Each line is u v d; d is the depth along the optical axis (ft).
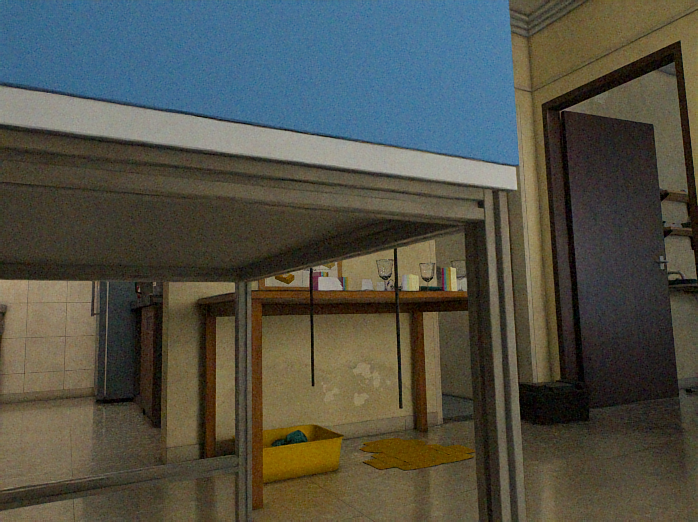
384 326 9.744
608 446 8.167
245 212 2.661
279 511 5.748
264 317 8.655
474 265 2.313
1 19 1.423
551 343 11.683
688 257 14.811
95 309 15.564
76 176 1.515
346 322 9.373
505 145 2.290
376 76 2.001
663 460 7.335
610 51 10.589
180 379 7.914
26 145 1.463
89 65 1.516
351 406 9.232
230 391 8.251
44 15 1.475
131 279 5.007
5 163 1.434
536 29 12.238
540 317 11.724
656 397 12.198
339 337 9.273
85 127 1.511
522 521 2.163
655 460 7.345
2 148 1.453
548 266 11.825
